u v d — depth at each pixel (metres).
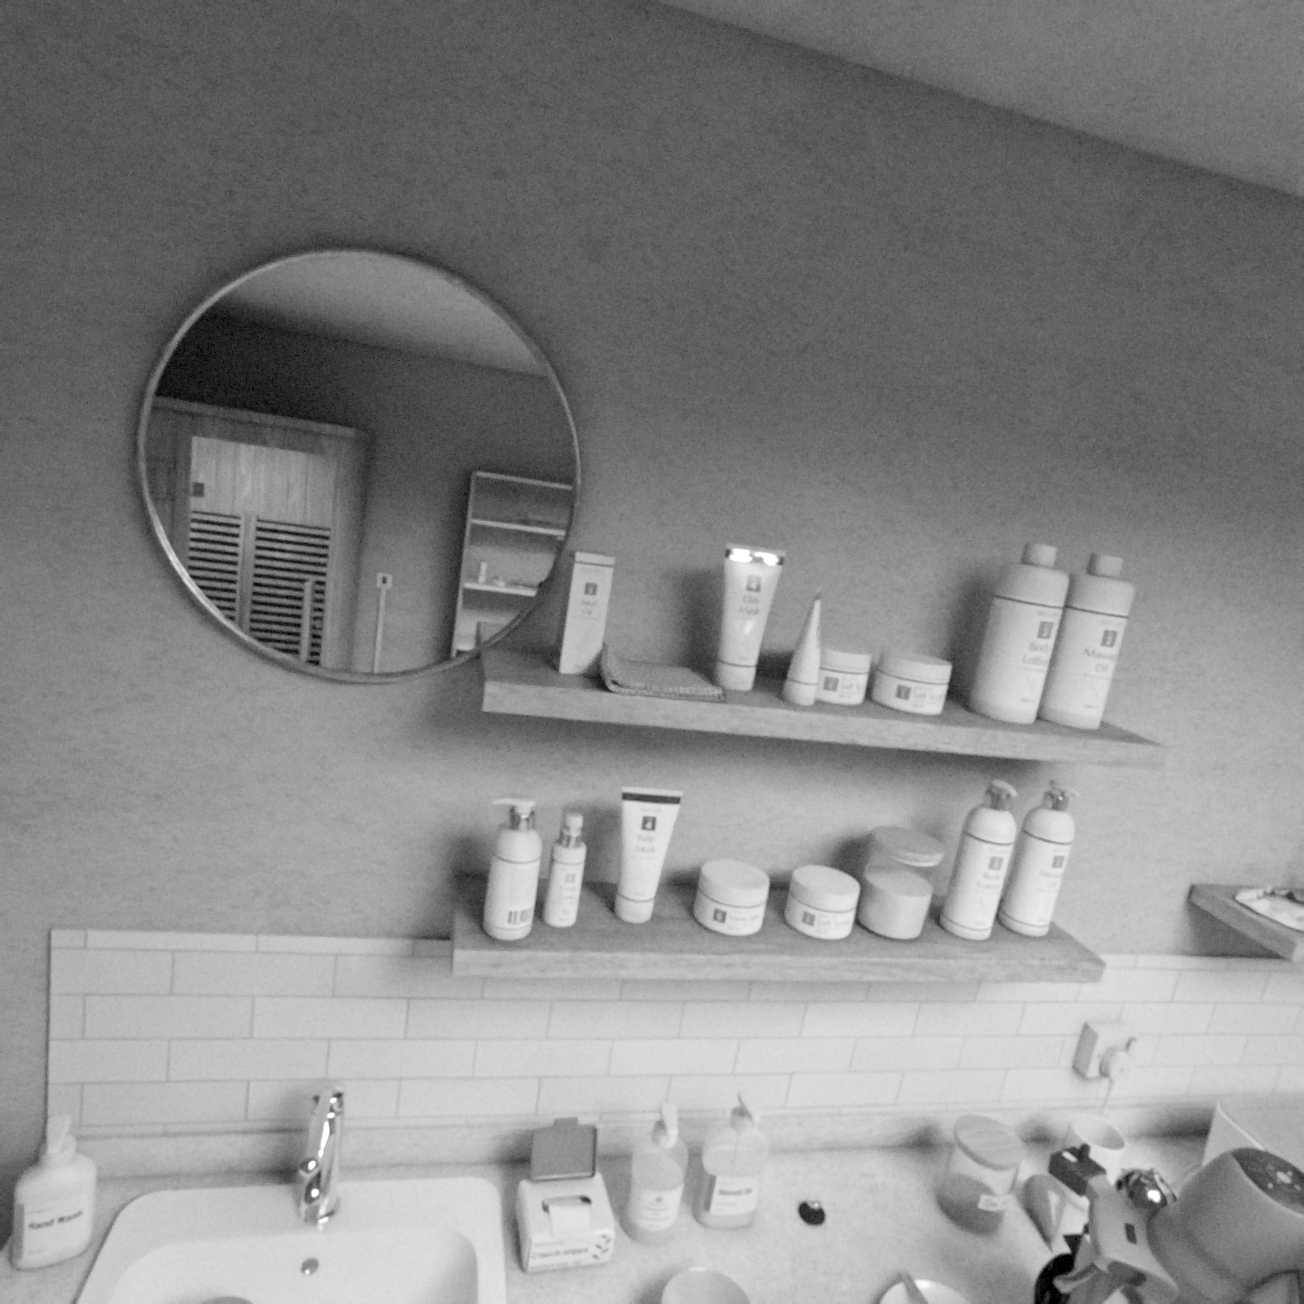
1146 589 1.313
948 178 1.102
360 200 0.964
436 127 0.964
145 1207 1.104
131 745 1.046
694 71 1.008
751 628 1.060
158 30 0.890
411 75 0.947
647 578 1.138
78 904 1.076
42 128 0.888
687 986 1.289
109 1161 1.146
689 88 1.011
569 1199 1.185
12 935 1.067
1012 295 1.157
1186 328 1.225
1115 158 1.144
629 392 1.078
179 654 1.034
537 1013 1.244
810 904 1.144
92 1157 1.053
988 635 1.156
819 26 0.981
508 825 1.010
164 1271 1.057
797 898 1.158
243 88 0.917
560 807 1.186
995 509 1.226
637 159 1.017
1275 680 1.410
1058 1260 1.093
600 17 0.974
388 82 0.944
